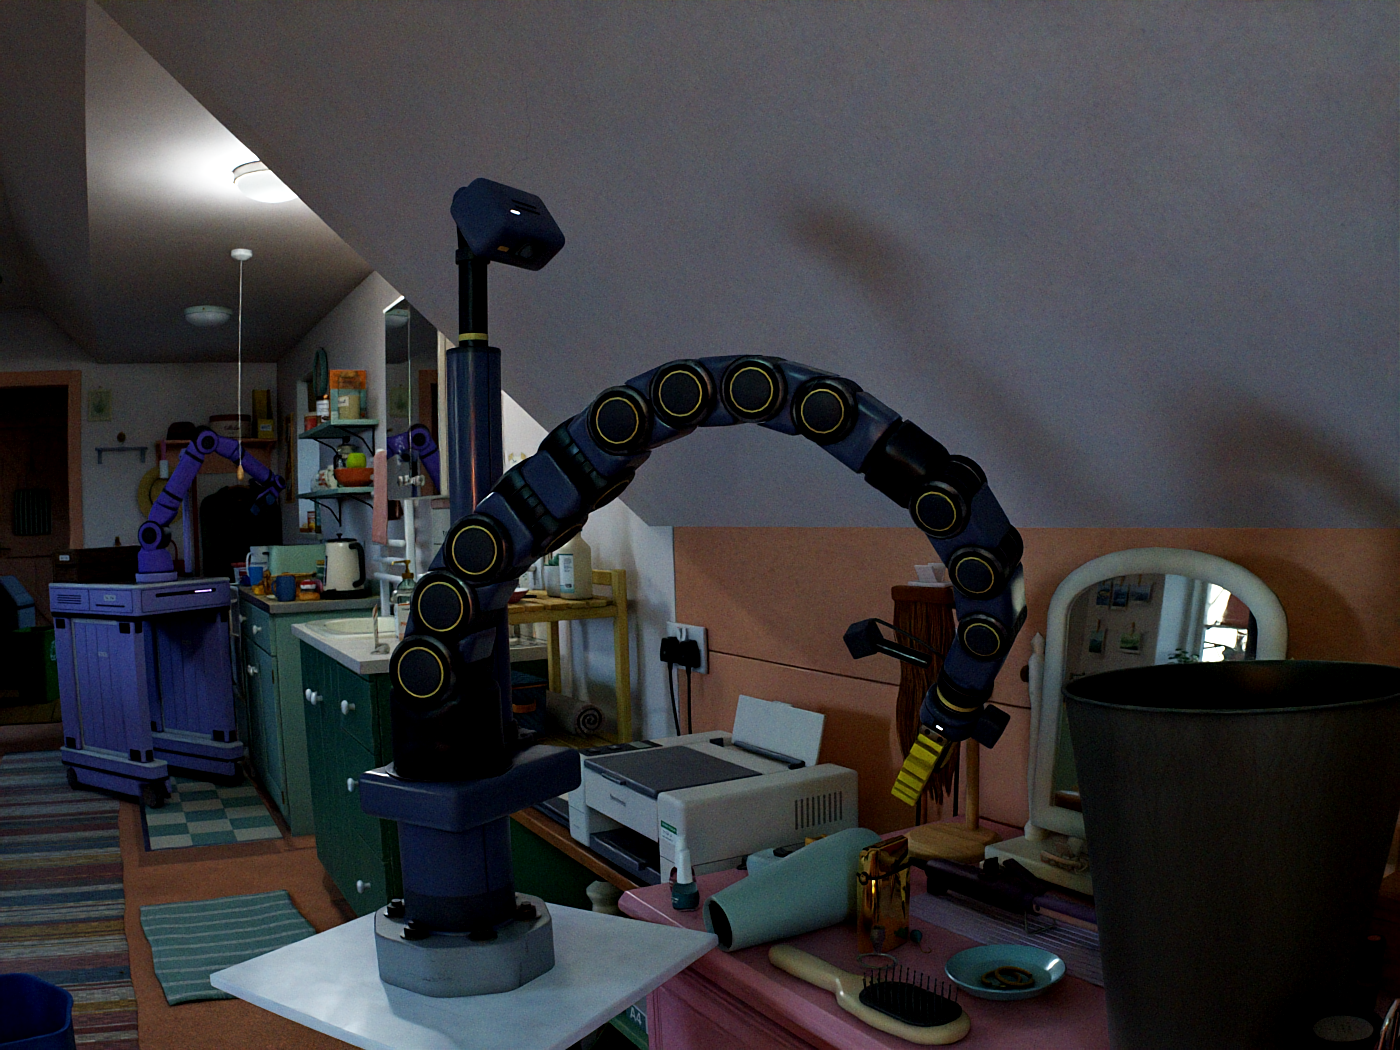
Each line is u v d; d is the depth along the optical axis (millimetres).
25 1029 1626
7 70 2401
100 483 6233
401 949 888
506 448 3040
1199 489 1115
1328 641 1028
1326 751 616
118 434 6285
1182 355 970
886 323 1220
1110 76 765
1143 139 796
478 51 1221
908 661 910
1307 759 617
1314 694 778
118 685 4338
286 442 6411
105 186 2877
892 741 1652
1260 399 948
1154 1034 672
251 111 1735
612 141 1229
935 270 1092
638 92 1124
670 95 1099
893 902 1024
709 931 1061
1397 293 748
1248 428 990
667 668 2265
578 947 997
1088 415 1134
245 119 1778
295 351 6138
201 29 1573
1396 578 958
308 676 3313
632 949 992
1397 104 620
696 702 2168
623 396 867
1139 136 796
